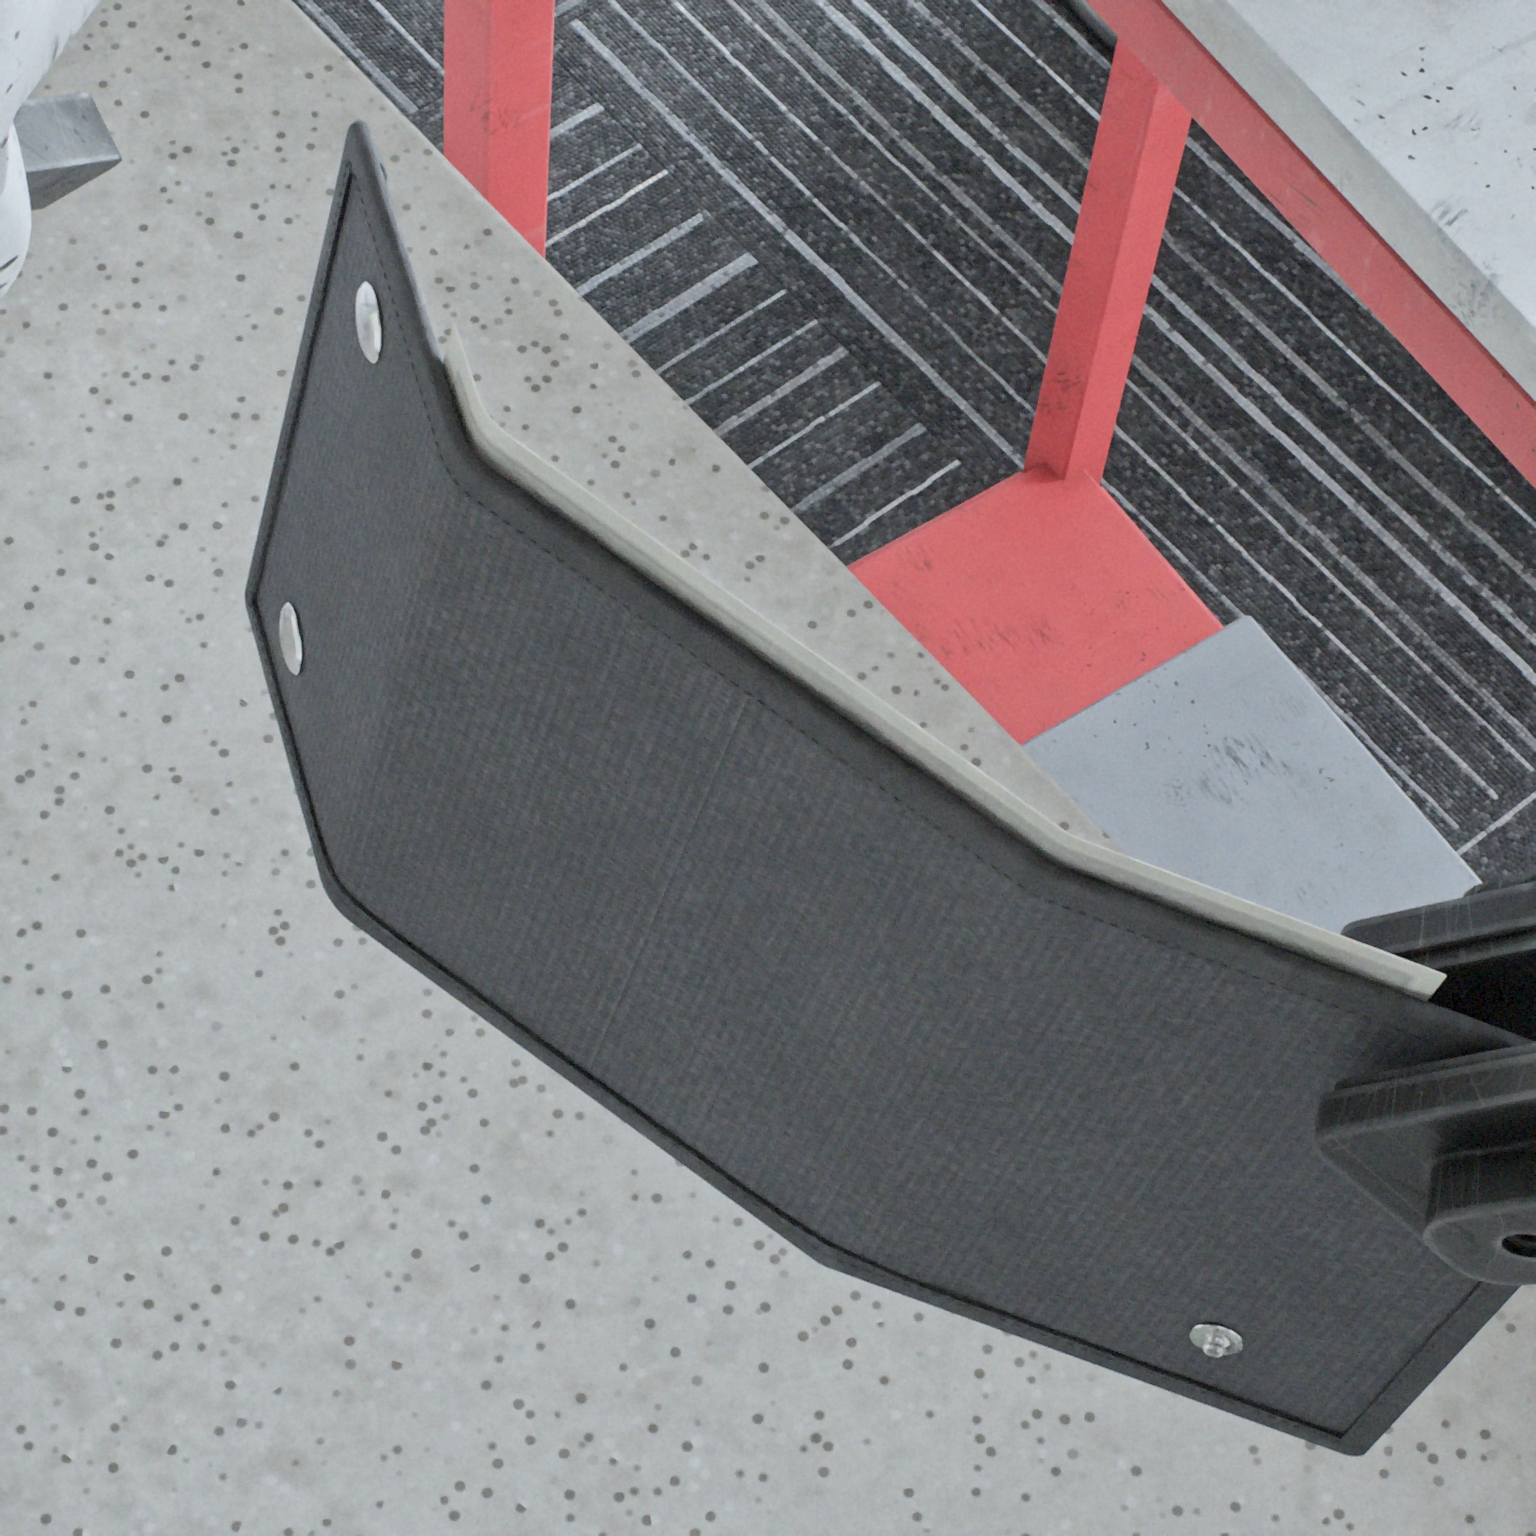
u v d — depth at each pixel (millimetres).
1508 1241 405
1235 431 1921
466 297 811
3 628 764
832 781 411
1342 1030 409
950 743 765
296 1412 689
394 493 436
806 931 432
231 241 814
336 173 824
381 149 828
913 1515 687
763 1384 697
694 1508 685
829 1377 699
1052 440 1620
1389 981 403
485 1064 725
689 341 1926
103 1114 714
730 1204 714
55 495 780
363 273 437
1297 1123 425
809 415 1909
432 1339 697
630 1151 718
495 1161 715
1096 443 1621
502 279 814
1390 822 1440
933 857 410
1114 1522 689
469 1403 692
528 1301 702
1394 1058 411
